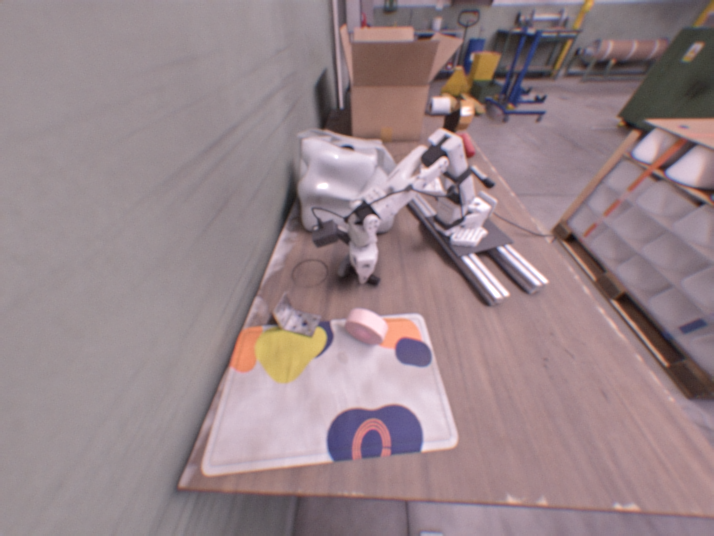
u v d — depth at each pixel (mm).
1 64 147
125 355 224
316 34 972
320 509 833
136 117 231
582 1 5133
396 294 461
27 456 161
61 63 175
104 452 208
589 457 292
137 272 234
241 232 423
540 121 3672
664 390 343
